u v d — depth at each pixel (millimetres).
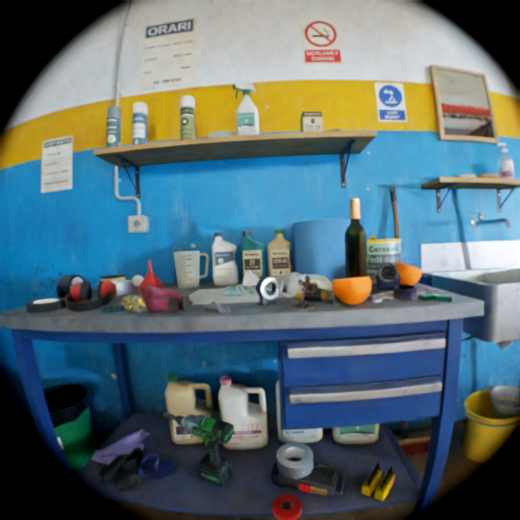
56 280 1287
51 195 1264
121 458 913
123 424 1189
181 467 916
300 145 1104
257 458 969
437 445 674
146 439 1070
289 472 814
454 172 1229
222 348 1290
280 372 673
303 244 1042
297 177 1243
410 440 1100
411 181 1235
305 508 728
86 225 1270
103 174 1255
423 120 1218
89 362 1306
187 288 1075
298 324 620
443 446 673
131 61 1223
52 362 1312
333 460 936
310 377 667
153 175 1252
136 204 1260
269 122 1232
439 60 1199
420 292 776
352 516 822
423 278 1258
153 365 1300
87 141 1248
